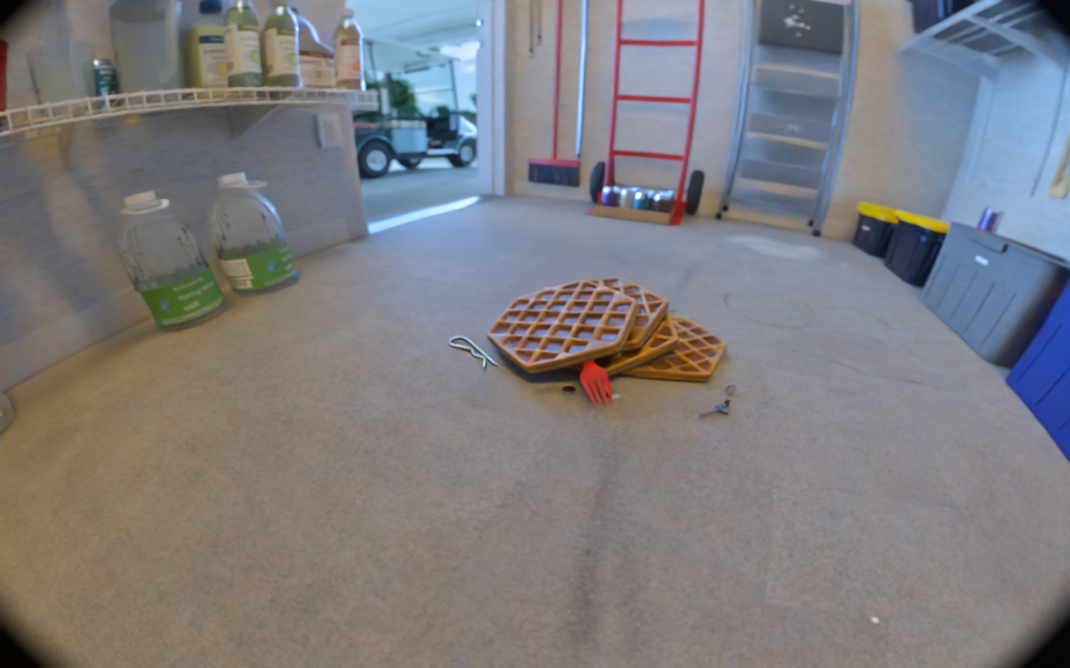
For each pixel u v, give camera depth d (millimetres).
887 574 175
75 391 345
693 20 1045
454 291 671
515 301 524
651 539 242
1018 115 540
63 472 223
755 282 753
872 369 442
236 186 534
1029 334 369
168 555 184
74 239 398
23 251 317
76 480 220
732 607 180
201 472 271
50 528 161
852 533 219
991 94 625
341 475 293
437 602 193
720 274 790
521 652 160
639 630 173
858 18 724
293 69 461
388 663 146
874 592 164
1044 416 277
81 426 289
